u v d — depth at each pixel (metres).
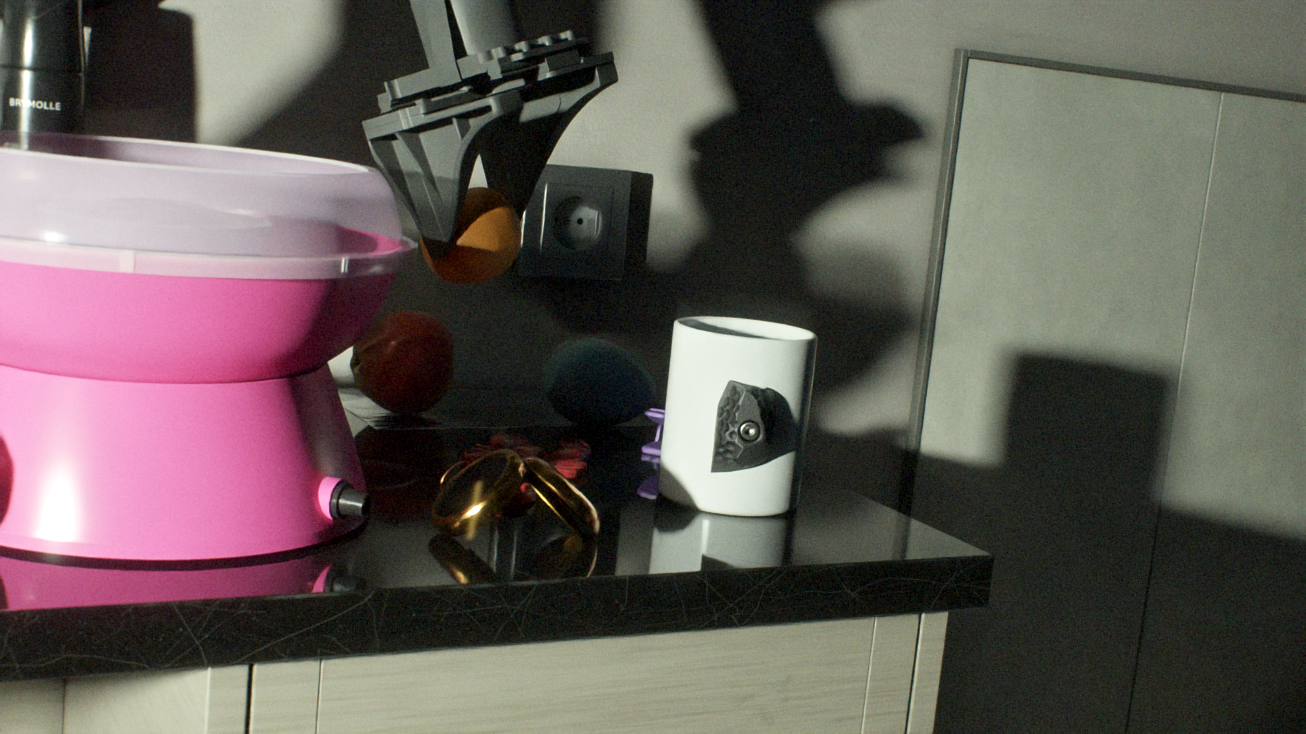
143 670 0.654
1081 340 1.462
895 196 1.348
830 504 0.936
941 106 1.353
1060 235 1.428
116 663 0.648
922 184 1.359
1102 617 1.539
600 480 0.937
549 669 0.766
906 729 0.881
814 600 0.808
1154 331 1.503
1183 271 1.506
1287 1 1.520
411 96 0.894
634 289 1.248
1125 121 1.439
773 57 1.268
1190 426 1.548
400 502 0.843
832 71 1.296
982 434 1.427
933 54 1.340
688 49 1.232
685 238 1.261
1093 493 1.504
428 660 0.735
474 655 0.746
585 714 0.780
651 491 0.923
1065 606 1.513
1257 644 1.651
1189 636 1.601
